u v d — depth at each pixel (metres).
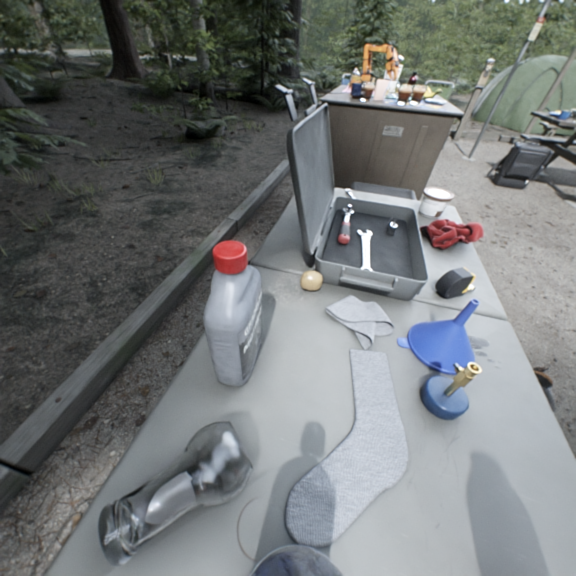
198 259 1.699
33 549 0.779
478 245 2.236
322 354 0.466
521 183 3.264
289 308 0.546
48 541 0.796
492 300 0.598
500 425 0.390
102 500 0.303
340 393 0.414
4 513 0.837
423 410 0.401
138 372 1.217
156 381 1.189
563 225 2.613
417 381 0.437
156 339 1.357
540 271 1.997
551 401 0.947
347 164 1.766
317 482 0.321
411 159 1.641
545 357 1.402
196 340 1.366
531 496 0.328
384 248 0.682
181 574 0.264
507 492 0.329
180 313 1.495
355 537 0.291
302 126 0.503
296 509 0.304
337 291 0.593
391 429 0.374
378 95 1.641
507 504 0.320
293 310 0.542
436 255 0.725
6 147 1.672
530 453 0.364
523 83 6.110
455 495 0.324
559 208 2.931
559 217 2.745
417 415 0.395
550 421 0.399
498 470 0.347
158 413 0.378
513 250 2.205
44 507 0.852
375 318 0.516
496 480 0.338
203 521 0.294
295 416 0.385
